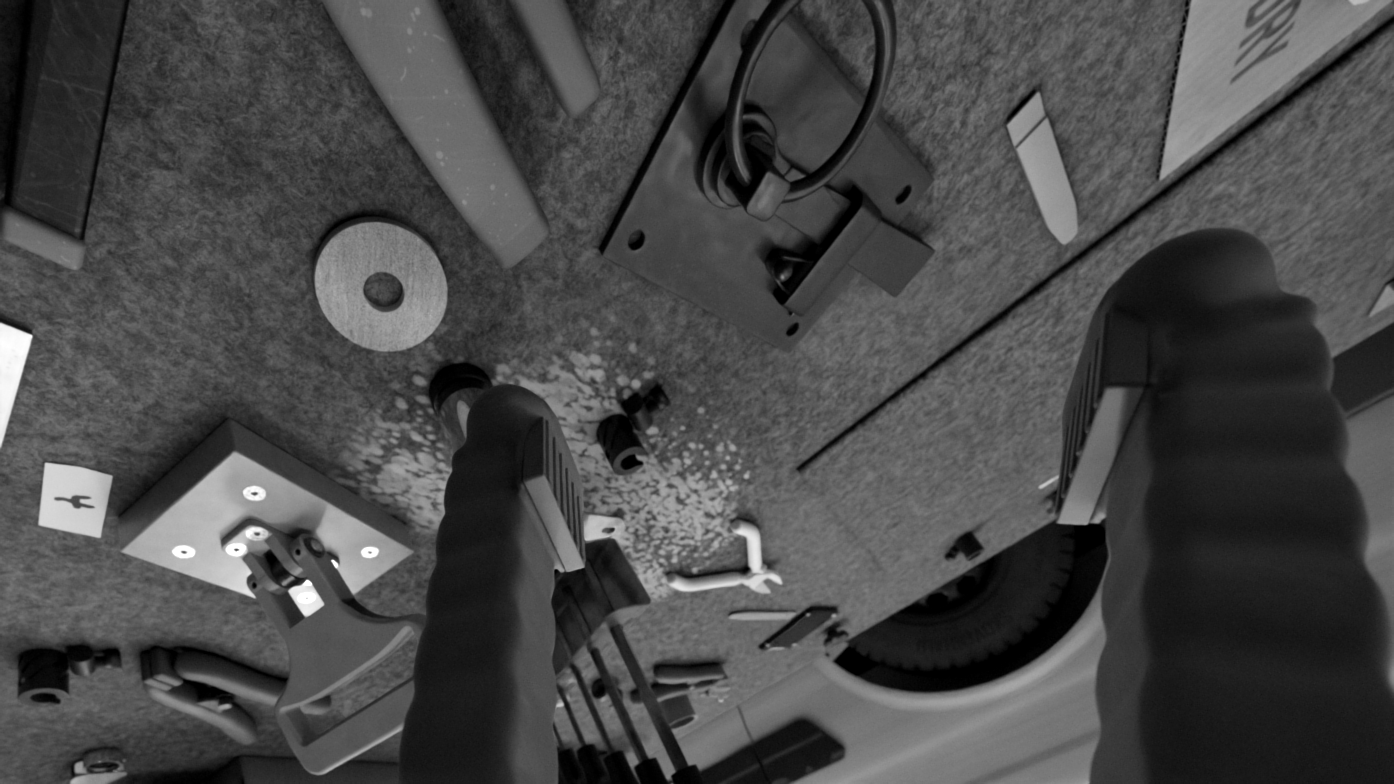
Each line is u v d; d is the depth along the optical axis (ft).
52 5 0.508
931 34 0.813
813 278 1.025
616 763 1.446
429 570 1.441
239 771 1.897
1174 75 0.992
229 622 1.348
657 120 0.787
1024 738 5.740
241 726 1.629
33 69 0.534
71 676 1.319
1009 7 0.818
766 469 1.574
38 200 0.608
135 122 0.621
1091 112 1.002
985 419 1.714
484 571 0.430
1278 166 1.241
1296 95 1.110
